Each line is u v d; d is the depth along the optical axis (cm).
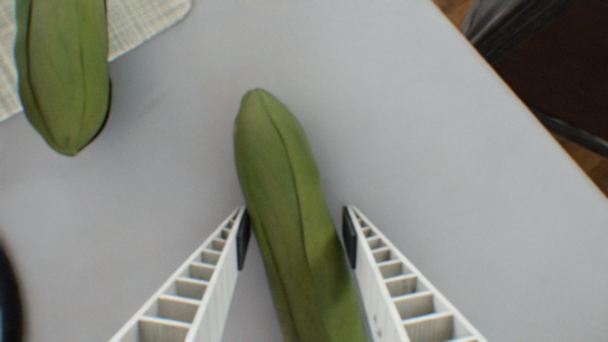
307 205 15.6
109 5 19.8
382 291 10.7
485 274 19.1
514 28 59.6
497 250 19.3
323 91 19.9
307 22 20.2
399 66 20.1
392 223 19.3
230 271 13.8
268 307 18.6
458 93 20.1
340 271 15.9
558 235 19.5
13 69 19.3
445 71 20.2
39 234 18.7
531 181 19.7
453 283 19.0
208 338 10.3
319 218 15.8
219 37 20.0
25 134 19.2
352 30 20.3
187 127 19.4
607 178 96.0
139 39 19.6
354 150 19.6
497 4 68.4
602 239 19.5
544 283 19.2
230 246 13.8
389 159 19.6
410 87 20.0
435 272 19.1
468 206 19.5
